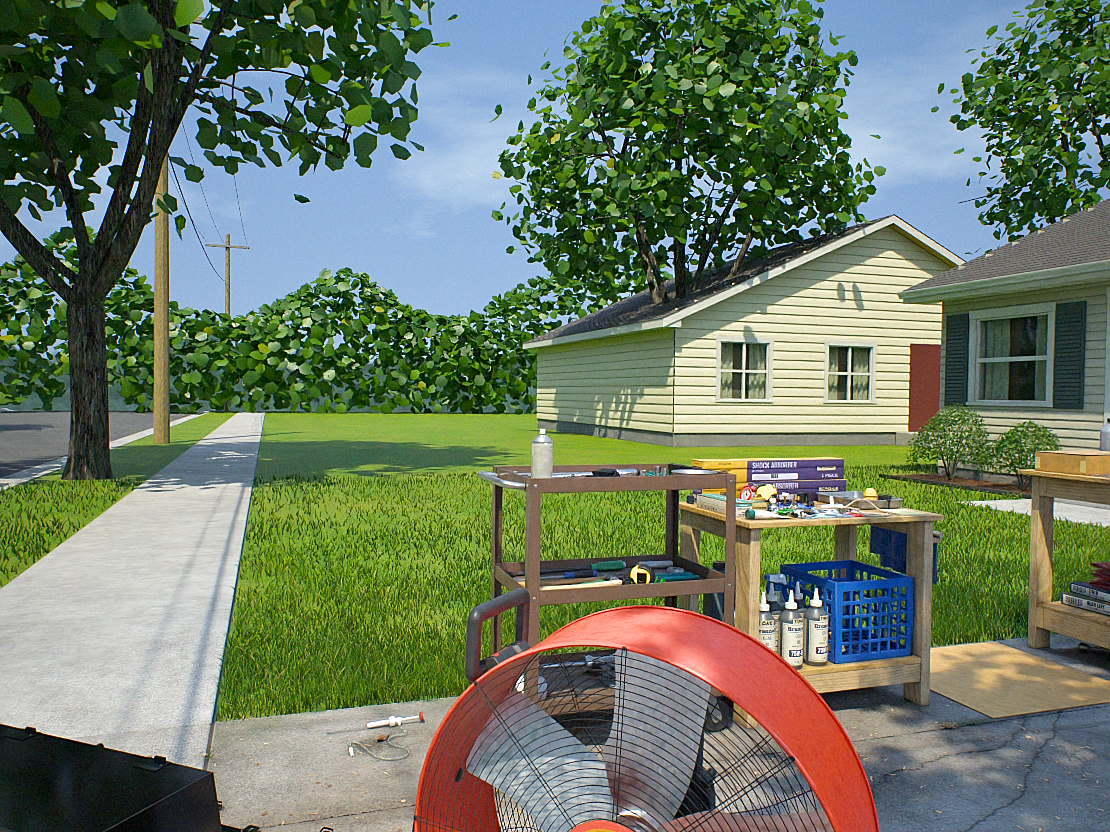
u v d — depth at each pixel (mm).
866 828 1143
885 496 3132
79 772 1532
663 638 1189
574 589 2506
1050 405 10103
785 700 1155
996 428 10878
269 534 6250
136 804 1417
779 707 1125
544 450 2492
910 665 2971
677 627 1246
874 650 3041
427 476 10876
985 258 11977
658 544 5863
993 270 10834
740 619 2799
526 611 1407
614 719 1231
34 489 8726
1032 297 10378
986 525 7122
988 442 10752
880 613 2960
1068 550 6042
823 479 3328
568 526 6812
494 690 1393
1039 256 10574
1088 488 3462
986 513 7592
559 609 4180
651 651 1121
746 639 1275
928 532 2974
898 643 2991
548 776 1304
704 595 3163
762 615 2818
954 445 10608
